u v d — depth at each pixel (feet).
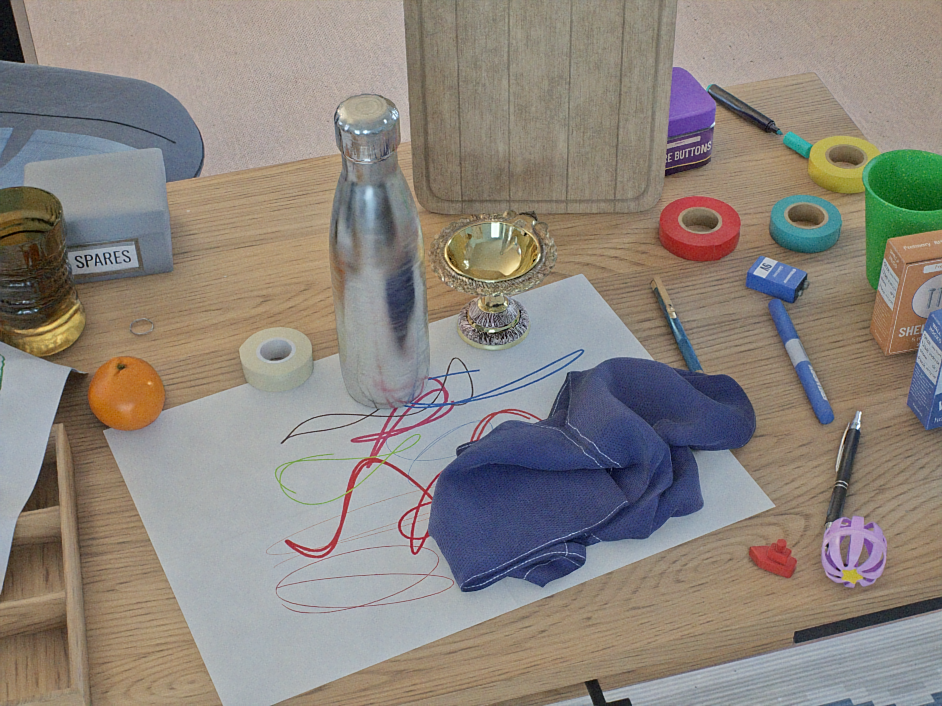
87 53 10.036
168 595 3.744
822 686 6.465
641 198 4.722
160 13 10.368
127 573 3.794
